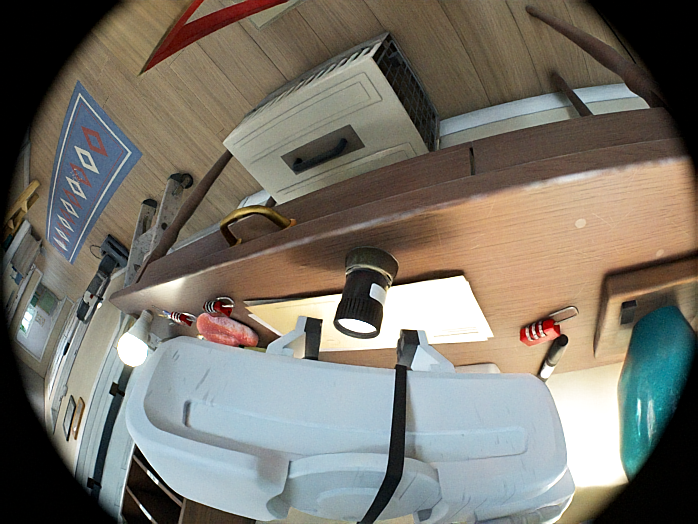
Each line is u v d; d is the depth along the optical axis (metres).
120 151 1.295
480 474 0.094
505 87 0.769
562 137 0.209
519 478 0.090
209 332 0.415
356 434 0.113
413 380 0.141
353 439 0.111
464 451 0.108
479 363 0.359
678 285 0.140
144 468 0.441
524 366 0.346
